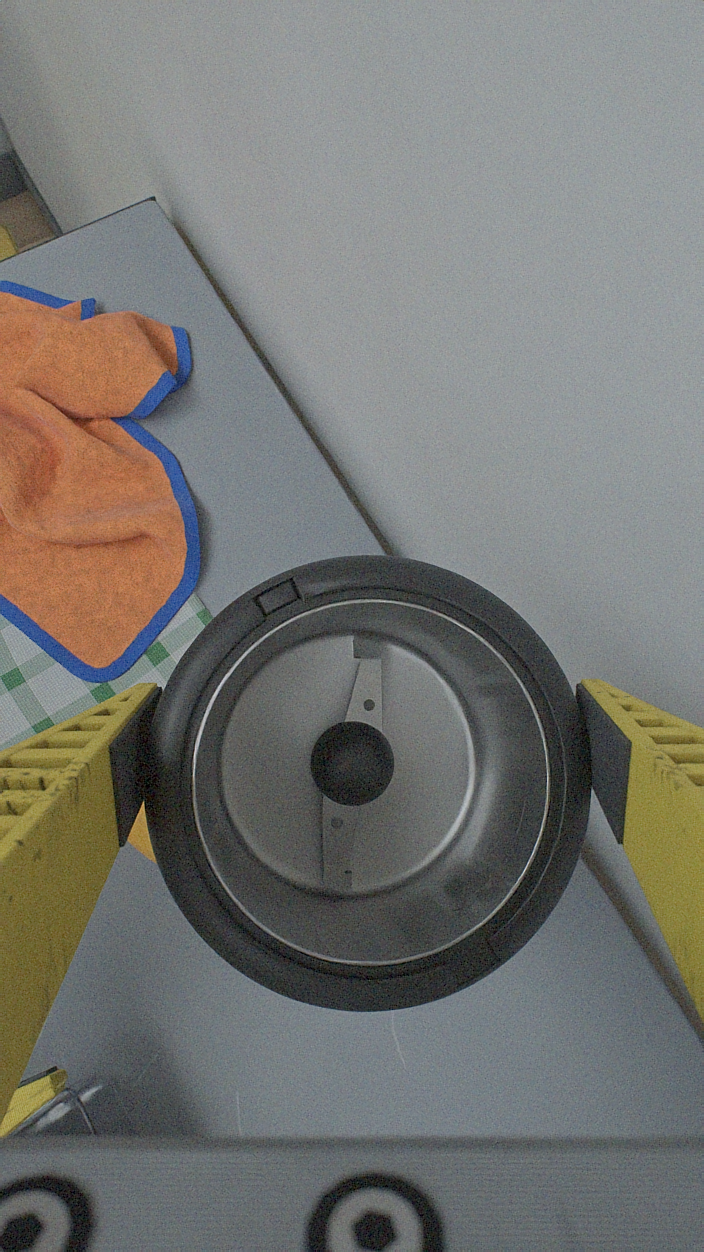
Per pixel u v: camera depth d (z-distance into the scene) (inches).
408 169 10.02
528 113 7.57
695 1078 14.80
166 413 19.70
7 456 17.77
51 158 41.16
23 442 18.22
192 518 18.06
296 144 12.72
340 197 12.21
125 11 17.45
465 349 10.97
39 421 19.02
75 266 21.25
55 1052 15.02
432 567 6.50
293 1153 2.20
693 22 5.61
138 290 20.97
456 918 6.60
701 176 6.17
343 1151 2.20
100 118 25.32
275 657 8.23
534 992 15.30
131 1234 2.00
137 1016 15.22
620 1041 15.01
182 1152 2.21
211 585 18.16
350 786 7.59
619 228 7.23
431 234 10.29
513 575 13.31
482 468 12.36
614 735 5.91
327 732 7.85
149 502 18.58
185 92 16.45
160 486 18.89
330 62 10.47
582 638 12.10
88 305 20.22
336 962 6.13
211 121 15.87
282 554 18.41
